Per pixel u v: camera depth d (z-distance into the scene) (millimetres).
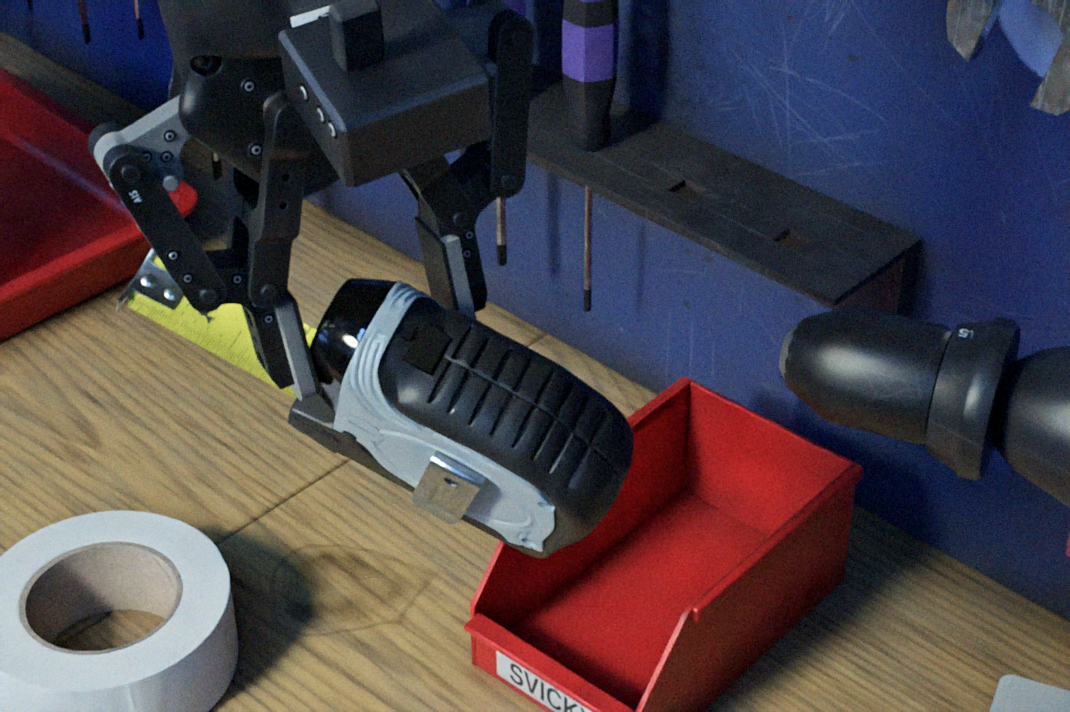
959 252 850
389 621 912
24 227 1181
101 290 1126
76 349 1087
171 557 887
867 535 958
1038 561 902
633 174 907
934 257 862
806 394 671
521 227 1066
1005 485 895
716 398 928
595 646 890
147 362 1077
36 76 1343
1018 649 894
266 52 521
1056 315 828
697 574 928
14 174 1231
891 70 831
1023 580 915
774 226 870
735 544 944
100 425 1032
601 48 886
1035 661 888
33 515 975
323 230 1183
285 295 582
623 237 1008
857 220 874
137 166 541
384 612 917
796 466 912
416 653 895
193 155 1256
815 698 871
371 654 895
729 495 956
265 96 550
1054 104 732
